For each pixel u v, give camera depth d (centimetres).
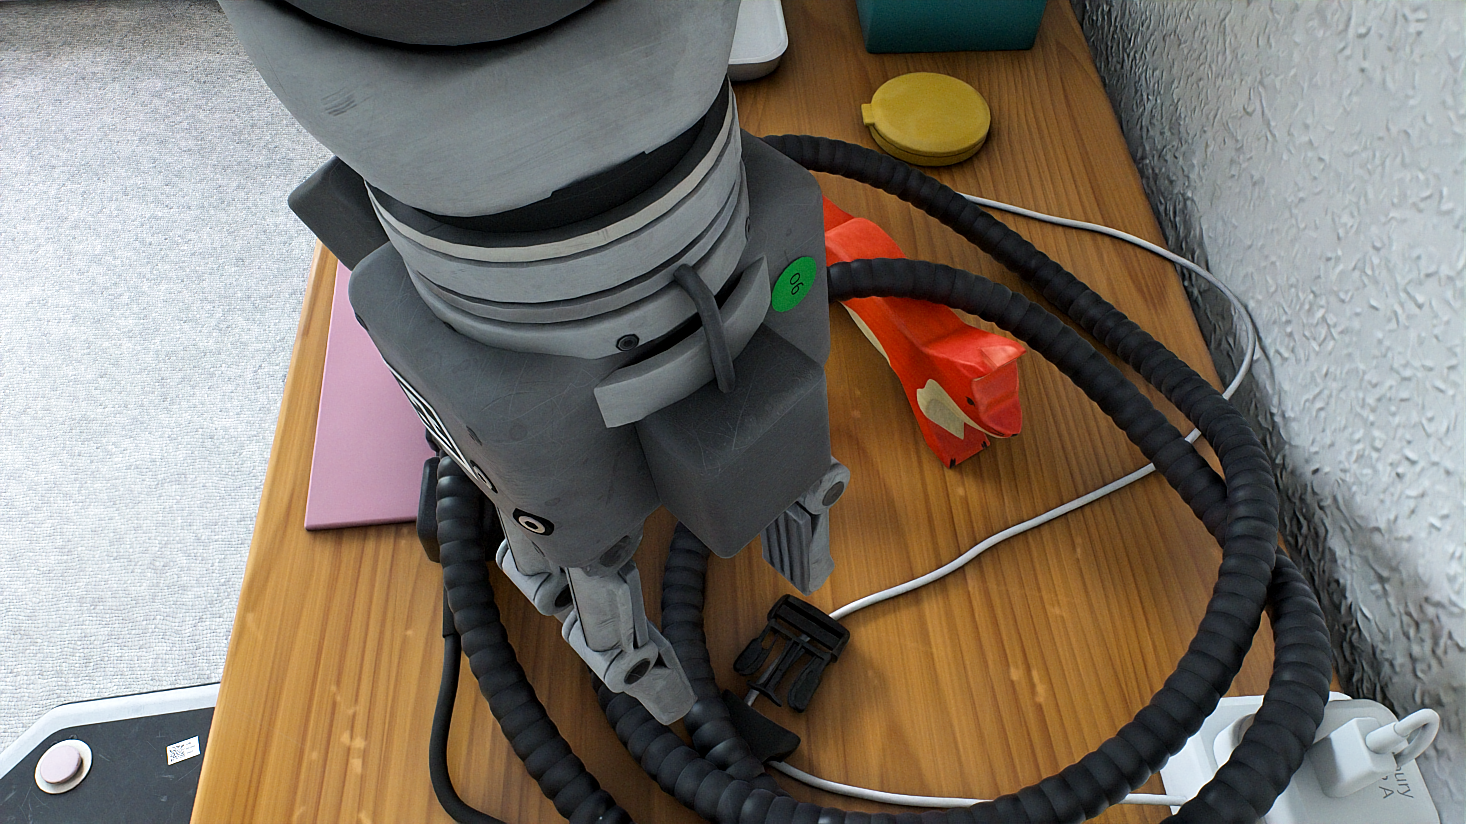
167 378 150.3
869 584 42.4
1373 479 42.1
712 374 19.0
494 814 37.2
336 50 13.5
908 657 40.6
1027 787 32.7
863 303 45.2
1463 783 37.8
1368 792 31.2
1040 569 42.8
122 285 159.8
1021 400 47.5
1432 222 38.3
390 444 45.3
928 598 42.0
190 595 131.7
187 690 99.1
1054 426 46.8
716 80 15.7
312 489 44.0
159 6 198.4
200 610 130.6
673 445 18.5
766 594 42.0
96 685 125.1
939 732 39.0
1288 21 46.6
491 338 17.6
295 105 14.0
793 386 18.9
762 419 18.6
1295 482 47.5
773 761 38.0
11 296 158.4
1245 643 33.7
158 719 97.0
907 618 41.6
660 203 15.9
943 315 43.5
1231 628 33.7
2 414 146.5
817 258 20.6
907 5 58.5
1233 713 36.0
